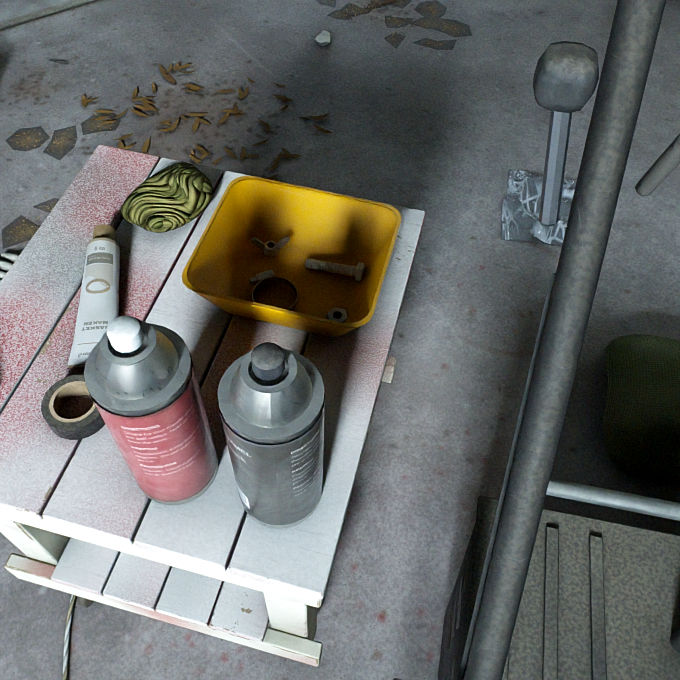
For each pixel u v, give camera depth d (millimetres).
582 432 1099
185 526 519
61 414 570
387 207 643
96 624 919
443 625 843
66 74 1631
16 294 641
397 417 1109
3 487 532
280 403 392
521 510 377
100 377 406
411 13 1811
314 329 602
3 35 1721
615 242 1342
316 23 1776
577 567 617
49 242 680
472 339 1201
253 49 1703
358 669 892
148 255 674
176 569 758
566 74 305
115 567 758
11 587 945
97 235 653
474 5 1839
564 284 350
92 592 748
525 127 1543
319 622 925
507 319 1228
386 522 1007
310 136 1513
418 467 1059
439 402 1126
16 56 1670
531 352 1187
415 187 1423
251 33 1744
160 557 543
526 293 1264
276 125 1533
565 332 353
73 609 928
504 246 1331
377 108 1574
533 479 372
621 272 1297
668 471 1023
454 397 1132
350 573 964
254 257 669
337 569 967
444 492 1036
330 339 621
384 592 949
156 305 639
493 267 1299
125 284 652
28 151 1469
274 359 379
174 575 754
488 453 1075
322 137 1512
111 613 927
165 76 1627
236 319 632
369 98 1596
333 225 667
